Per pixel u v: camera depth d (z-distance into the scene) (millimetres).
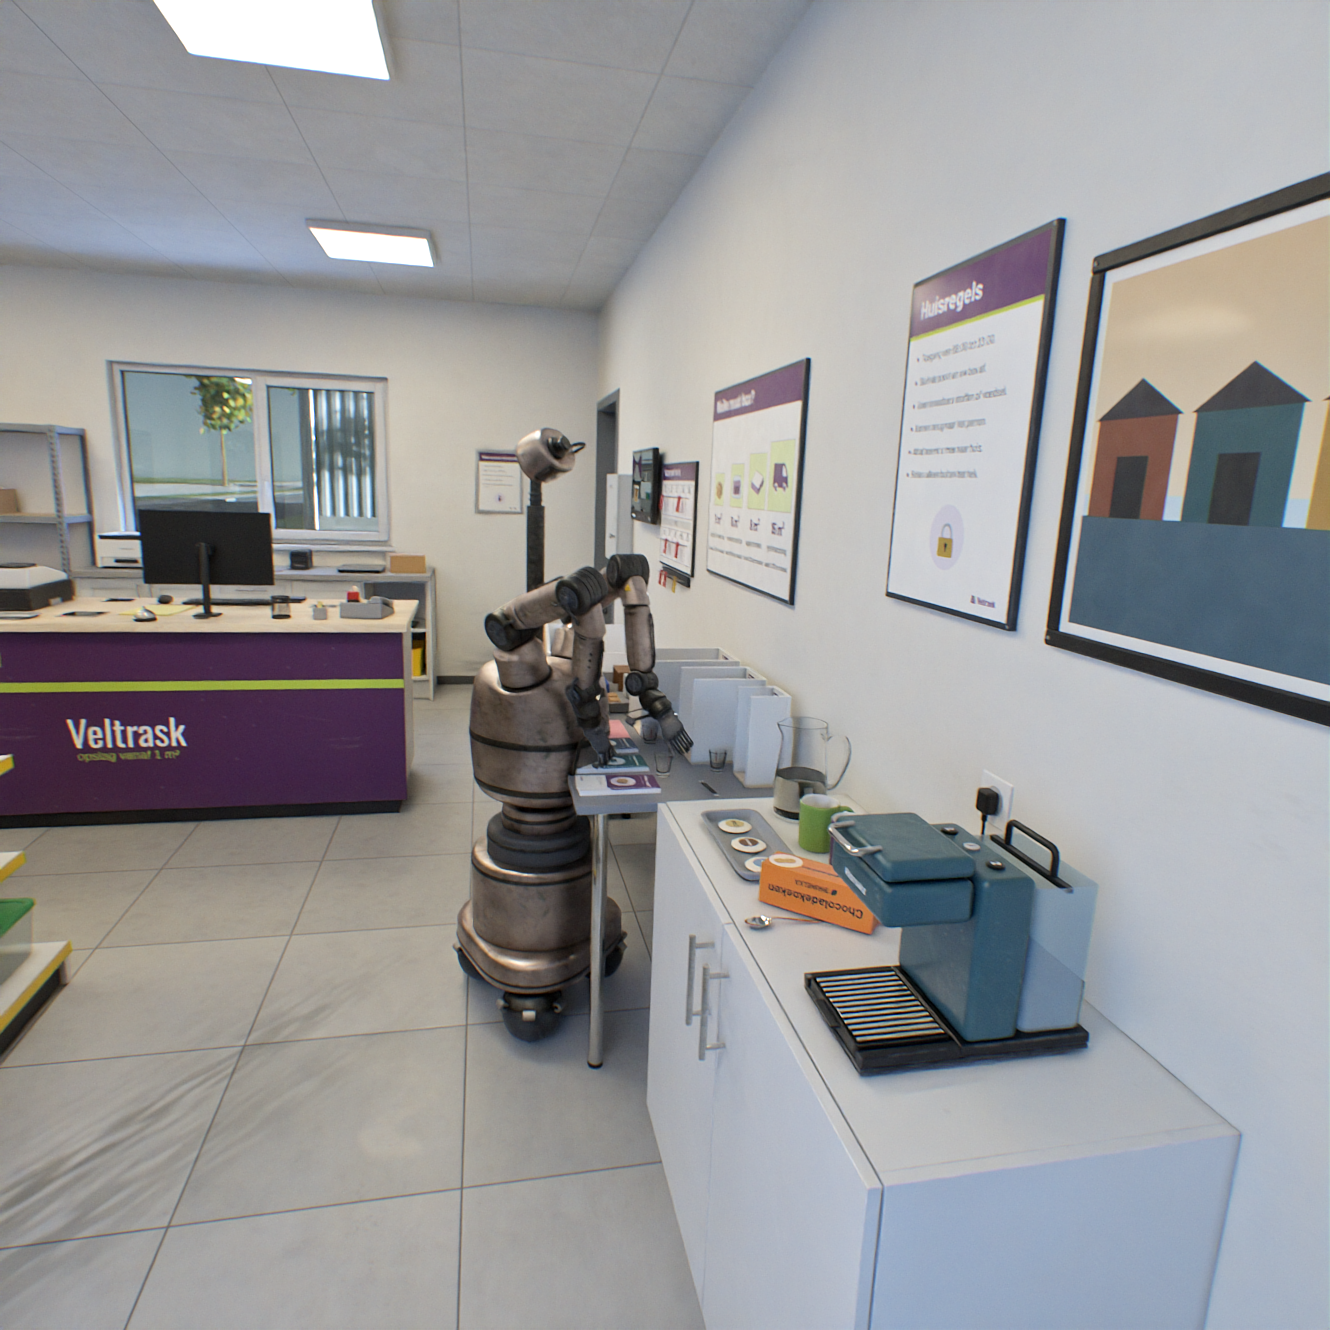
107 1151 1981
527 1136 2074
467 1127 2096
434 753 4935
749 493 2711
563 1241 1791
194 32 2395
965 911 1032
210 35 2409
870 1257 899
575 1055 2375
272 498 6145
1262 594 939
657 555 4223
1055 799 1291
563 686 2292
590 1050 2318
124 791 3728
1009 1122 978
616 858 3638
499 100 2846
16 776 3626
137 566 5608
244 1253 1736
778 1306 1149
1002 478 1391
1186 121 1043
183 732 3728
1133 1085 1048
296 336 5899
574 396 6361
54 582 3957
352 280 5557
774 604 2531
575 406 6378
